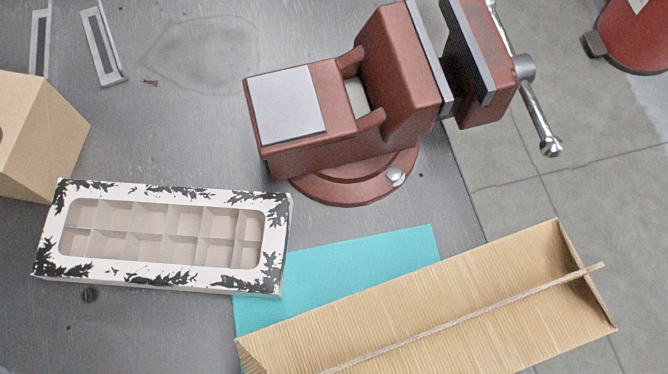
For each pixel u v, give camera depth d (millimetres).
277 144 464
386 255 527
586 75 1649
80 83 606
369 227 542
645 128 1582
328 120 472
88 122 587
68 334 505
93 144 578
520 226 1473
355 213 548
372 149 514
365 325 372
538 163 1542
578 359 1345
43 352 499
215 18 638
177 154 573
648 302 1396
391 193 555
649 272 1425
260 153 462
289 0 647
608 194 1506
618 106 1609
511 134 1577
